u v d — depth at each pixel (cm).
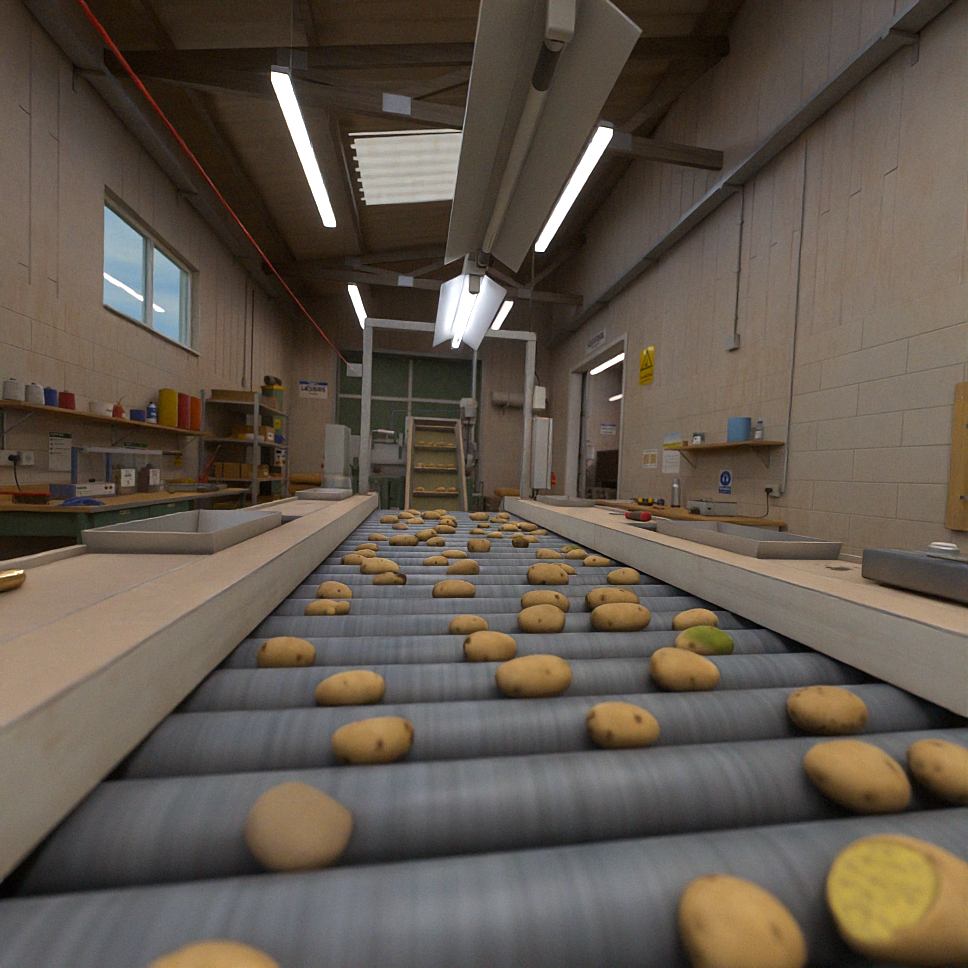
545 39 53.4
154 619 34.9
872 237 252.0
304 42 334.6
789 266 308.2
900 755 34.1
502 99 65.4
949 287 214.5
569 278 765.7
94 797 26.4
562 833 28.3
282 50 323.7
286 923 19.7
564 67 60.3
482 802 28.3
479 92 61.7
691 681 43.3
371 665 45.6
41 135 259.5
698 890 20.5
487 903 21.1
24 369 253.5
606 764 31.3
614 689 46.0
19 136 246.2
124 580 45.7
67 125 278.1
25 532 230.5
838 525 266.4
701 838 25.3
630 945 20.7
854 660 48.5
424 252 656.8
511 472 856.1
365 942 19.5
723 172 380.7
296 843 23.0
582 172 323.4
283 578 64.2
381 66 337.2
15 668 26.0
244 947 17.9
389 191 533.1
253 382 608.8
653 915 21.4
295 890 21.1
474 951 19.8
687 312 425.3
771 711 40.7
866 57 244.4
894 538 235.2
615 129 365.5
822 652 52.3
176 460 417.5
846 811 31.5
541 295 686.1
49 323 269.6
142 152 352.6
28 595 39.6
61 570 48.7
